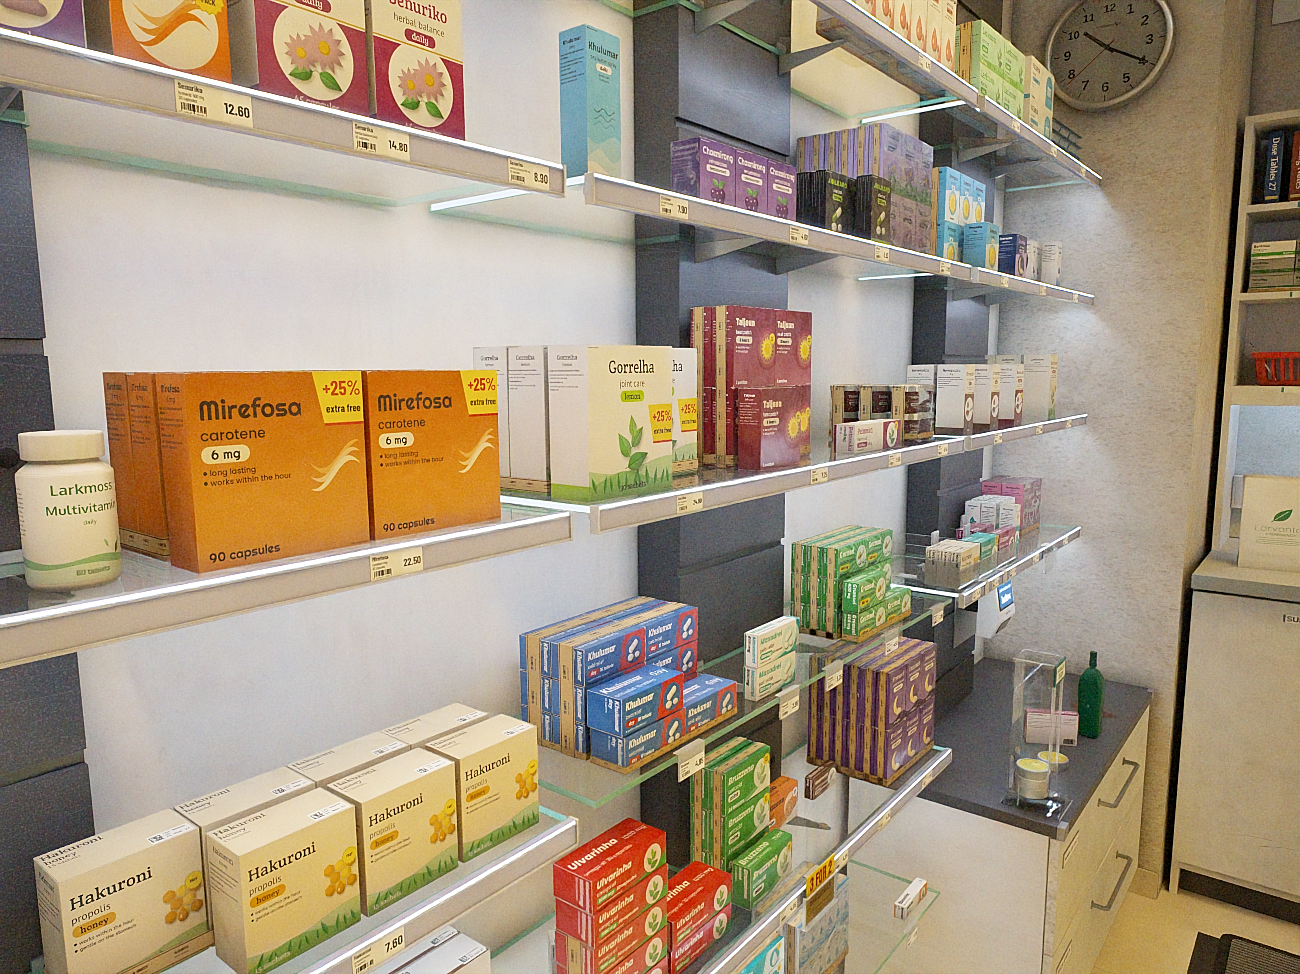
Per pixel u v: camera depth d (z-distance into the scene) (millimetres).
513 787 847
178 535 609
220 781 853
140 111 527
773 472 1140
